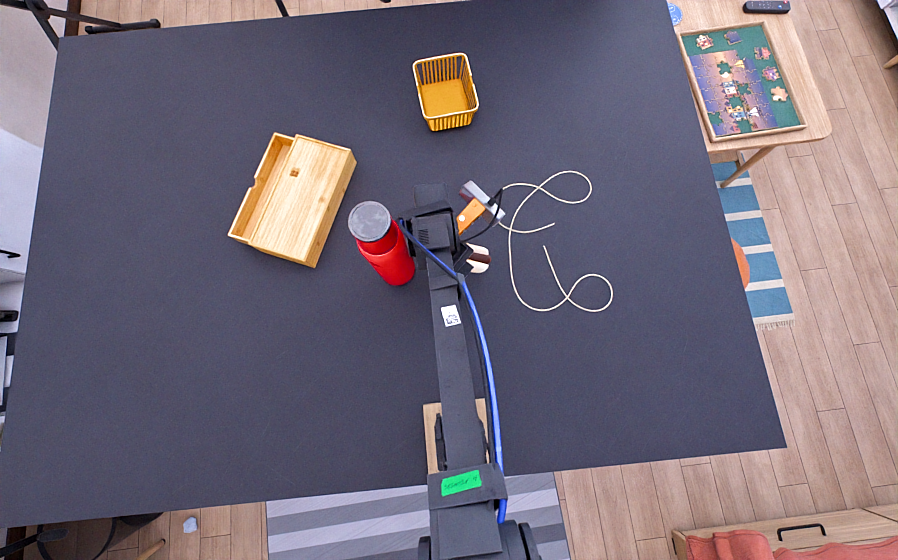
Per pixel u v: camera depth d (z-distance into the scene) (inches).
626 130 37.20
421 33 39.88
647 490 57.66
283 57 39.44
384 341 33.11
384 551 56.10
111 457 31.34
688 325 33.11
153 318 33.77
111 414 32.07
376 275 34.38
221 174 36.68
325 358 32.86
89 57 39.71
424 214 21.93
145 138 37.61
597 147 36.85
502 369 32.49
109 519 57.64
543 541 56.15
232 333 33.41
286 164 34.33
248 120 37.91
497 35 39.72
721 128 49.66
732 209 66.90
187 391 32.40
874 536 48.69
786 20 53.68
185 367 32.83
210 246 35.14
